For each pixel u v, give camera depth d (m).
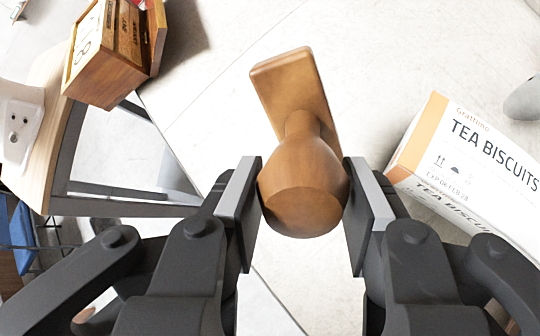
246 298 1.097
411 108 0.182
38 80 0.444
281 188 0.060
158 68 0.262
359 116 0.195
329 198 0.059
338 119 0.200
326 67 0.211
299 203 0.059
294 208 0.060
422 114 0.125
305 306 0.183
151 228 1.331
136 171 1.437
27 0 1.005
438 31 0.182
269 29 0.237
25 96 0.357
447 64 0.177
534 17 0.136
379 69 0.196
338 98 0.203
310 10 0.227
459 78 0.172
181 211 0.761
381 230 0.053
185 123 0.249
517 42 0.151
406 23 0.193
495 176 0.106
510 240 0.098
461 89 0.170
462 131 0.116
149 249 0.051
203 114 0.243
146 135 1.458
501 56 0.158
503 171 0.105
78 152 1.700
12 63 1.404
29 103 0.362
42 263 1.718
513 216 0.099
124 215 0.541
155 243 0.053
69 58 0.240
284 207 0.061
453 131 0.118
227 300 0.054
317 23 0.222
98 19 0.223
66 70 0.233
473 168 0.111
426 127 0.123
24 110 0.359
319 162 0.062
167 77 0.270
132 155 1.472
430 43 0.184
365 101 0.195
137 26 0.281
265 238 0.203
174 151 0.247
